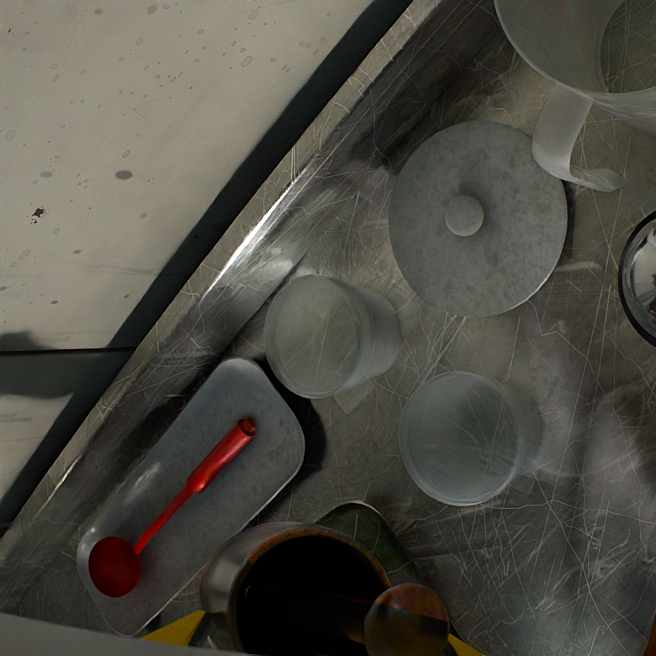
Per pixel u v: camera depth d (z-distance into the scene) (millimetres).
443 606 193
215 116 473
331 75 507
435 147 513
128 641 98
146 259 543
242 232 522
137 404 603
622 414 458
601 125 464
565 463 477
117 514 683
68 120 404
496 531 501
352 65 511
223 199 543
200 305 548
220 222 562
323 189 527
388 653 183
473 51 500
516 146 483
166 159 477
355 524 552
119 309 569
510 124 496
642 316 418
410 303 536
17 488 680
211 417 625
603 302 465
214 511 625
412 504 534
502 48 498
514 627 492
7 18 331
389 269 544
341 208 559
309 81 499
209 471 607
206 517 630
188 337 571
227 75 451
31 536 672
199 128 473
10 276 469
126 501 675
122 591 662
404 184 525
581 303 473
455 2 449
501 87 499
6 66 352
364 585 227
